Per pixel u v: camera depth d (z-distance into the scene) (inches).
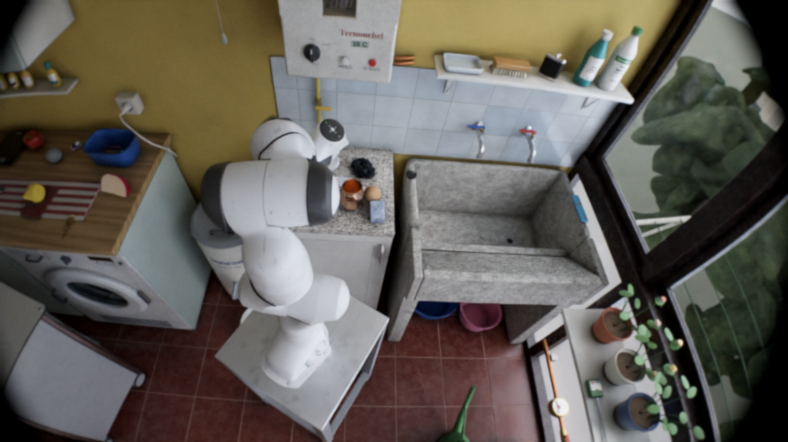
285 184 21.14
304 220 22.20
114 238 47.68
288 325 34.92
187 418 65.35
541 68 47.96
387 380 73.77
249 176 21.10
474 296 55.94
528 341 79.62
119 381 60.46
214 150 64.34
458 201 73.33
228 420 66.14
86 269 53.10
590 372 46.97
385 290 85.70
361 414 69.44
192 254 73.28
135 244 52.27
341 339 43.61
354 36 38.77
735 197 34.53
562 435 58.93
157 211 58.40
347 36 38.77
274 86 53.34
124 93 53.10
